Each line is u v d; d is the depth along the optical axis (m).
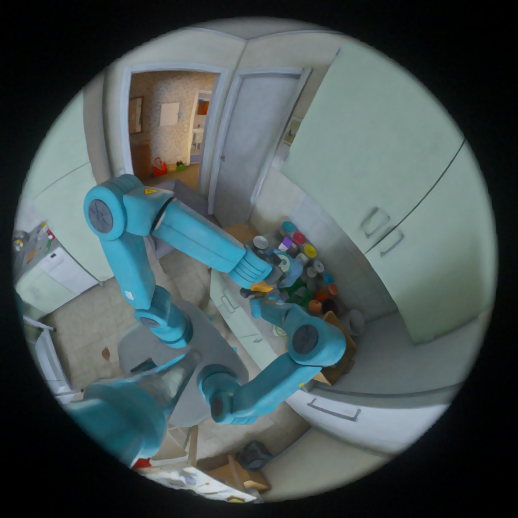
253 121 0.891
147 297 0.271
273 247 0.992
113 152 0.651
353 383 0.386
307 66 0.278
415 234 0.241
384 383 0.254
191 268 1.667
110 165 0.723
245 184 1.347
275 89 0.571
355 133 0.256
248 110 0.853
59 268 0.485
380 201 0.304
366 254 0.406
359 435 0.252
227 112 0.967
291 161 0.490
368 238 0.356
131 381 0.053
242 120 0.964
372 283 0.673
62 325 0.539
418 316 0.262
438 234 0.172
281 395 0.204
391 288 0.351
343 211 0.422
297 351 0.215
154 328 0.345
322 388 0.507
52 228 0.300
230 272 0.276
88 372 0.495
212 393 0.303
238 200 1.550
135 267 0.214
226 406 0.228
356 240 0.422
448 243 0.145
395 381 0.219
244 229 1.375
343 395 0.358
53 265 0.407
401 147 0.170
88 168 0.359
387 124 0.161
